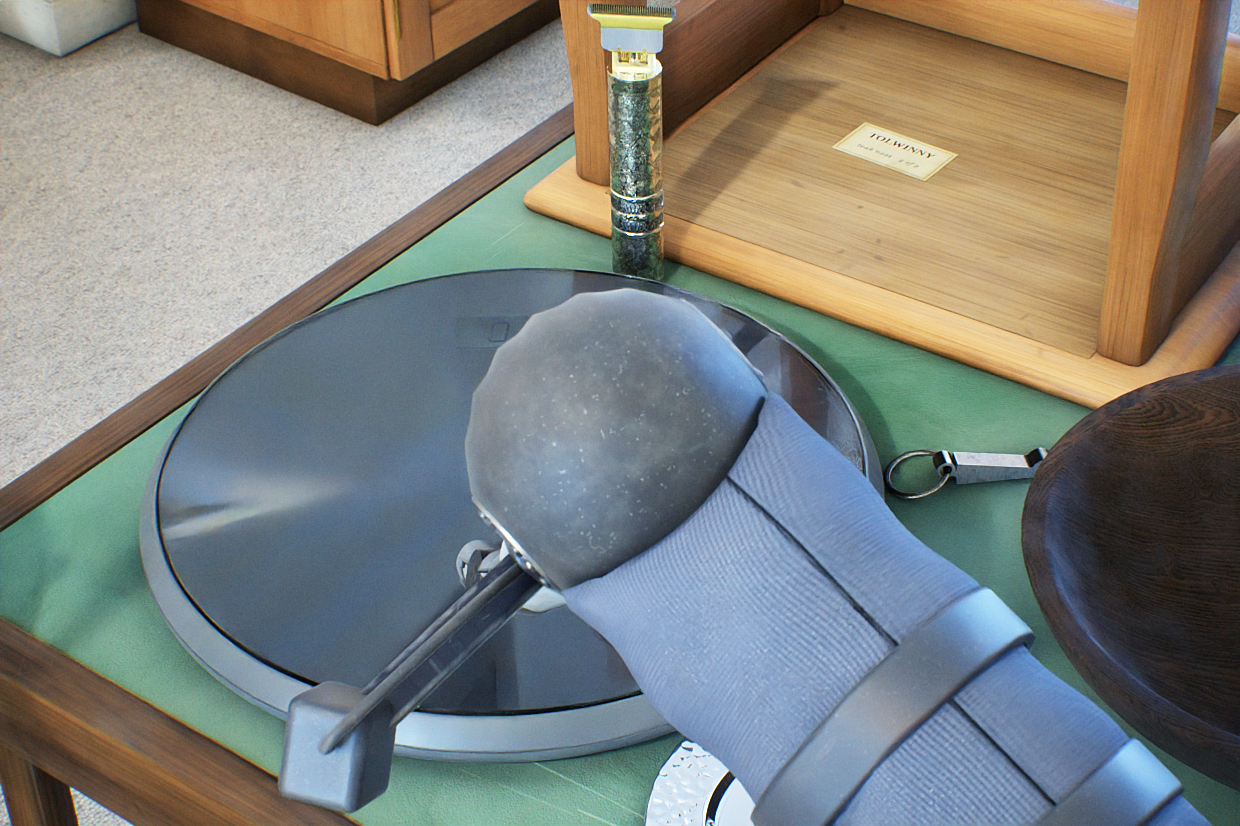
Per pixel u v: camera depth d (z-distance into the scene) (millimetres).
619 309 511
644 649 494
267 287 2395
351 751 540
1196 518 947
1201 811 852
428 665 558
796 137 1227
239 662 893
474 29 2644
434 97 2723
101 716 900
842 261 1127
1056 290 1103
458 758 864
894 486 1012
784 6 1298
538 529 503
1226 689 887
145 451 1042
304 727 543
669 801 852
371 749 544
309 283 1150
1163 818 468
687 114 1242
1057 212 1161
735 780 867
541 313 523
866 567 483
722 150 1217
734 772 499
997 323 1081
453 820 855
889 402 1063
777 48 1311
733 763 495
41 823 1040
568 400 496
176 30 2819
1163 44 951
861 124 1237
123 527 998
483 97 2721
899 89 1268
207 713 903
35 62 2811
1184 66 952
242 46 2751
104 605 956
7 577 972
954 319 1086
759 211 1166
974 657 473
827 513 487
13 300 2383
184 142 2645
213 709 905
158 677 920
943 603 483
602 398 495
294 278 2408
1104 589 901
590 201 1183
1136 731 887
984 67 1287
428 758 867
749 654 478
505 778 872
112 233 2487
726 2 1238
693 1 1226
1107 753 472
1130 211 1005
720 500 495
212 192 2553
